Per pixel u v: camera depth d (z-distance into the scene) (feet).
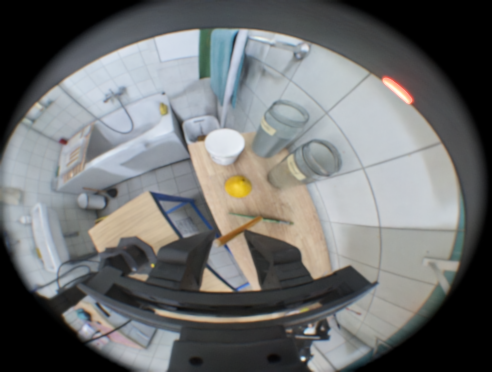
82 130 1.642
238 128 2.242
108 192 2.848
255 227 0.979
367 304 0.370
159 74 1.266
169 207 3.456
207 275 1.151
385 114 0.259
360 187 0.580
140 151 2.277
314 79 0.464
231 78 0.790
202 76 1.464
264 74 0.795
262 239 0.290
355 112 0.401
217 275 1.236
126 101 1.947
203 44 0.724
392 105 0.198
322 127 0.672
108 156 1.772
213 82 1.432
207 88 2.170
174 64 1.163
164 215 1.277
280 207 1.045
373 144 0.403
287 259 0.189
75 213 1.842
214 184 1.003
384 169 0.393
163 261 0.166
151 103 2.324
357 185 0.598
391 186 0.374
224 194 0.999
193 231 3.411
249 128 1.787
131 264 0.808
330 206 0.898
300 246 0.997
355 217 0.664
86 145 1.633
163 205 3.437
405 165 0.272
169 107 2.218
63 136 1.224
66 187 1.506
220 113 2.997
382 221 0.451
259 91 1.046
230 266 3.333
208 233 0.346
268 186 1.067
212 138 0.812
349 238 0.740
